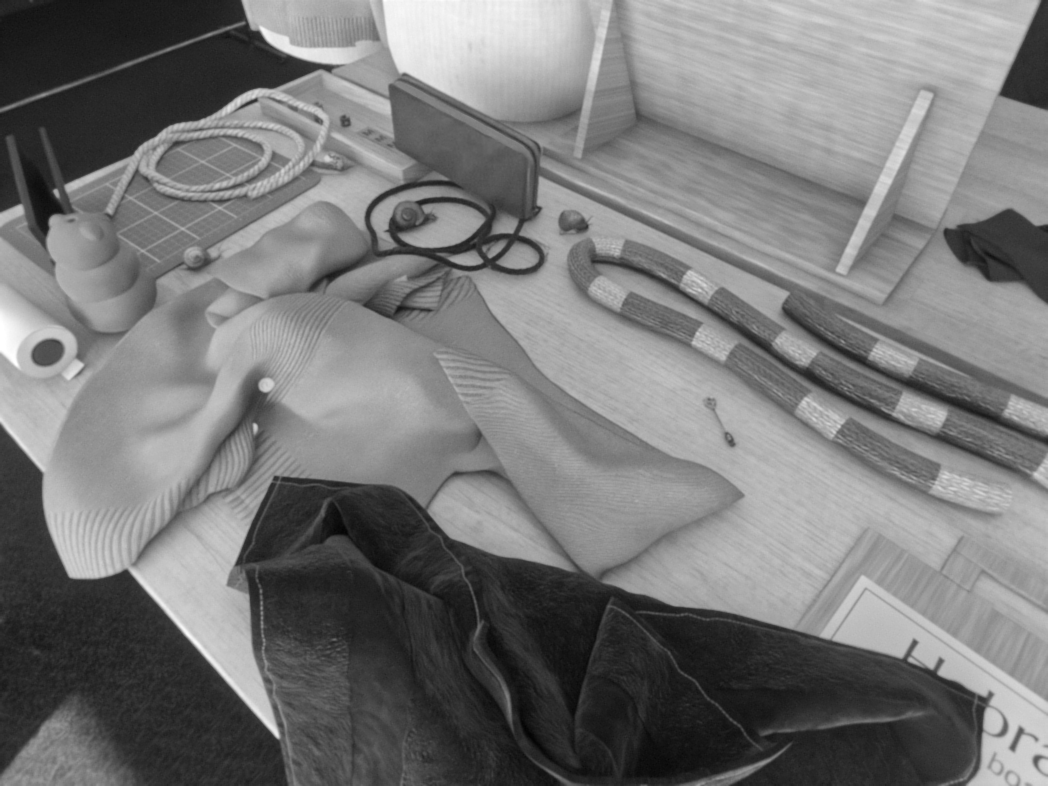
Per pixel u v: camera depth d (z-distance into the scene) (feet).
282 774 4.011
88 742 4.104
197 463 1.718
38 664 4.402
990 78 1.902
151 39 10.727
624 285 2.373
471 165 2.526
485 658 1.332
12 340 1.950
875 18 1.967
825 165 2.619
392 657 1.235
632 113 2.972
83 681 4.338
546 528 1.694
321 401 1.823
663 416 1.993
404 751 1.235
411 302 2.237
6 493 5.244
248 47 10.552
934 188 2.375
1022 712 1.447
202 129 3.023
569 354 2.152
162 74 9.926
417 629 1.313
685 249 2.511
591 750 1.265
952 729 1.350
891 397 1.945
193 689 4.319
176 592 1.621
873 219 2.232
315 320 1.889
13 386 2.037
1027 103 5.797
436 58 3.034
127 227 2.546
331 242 2.257
